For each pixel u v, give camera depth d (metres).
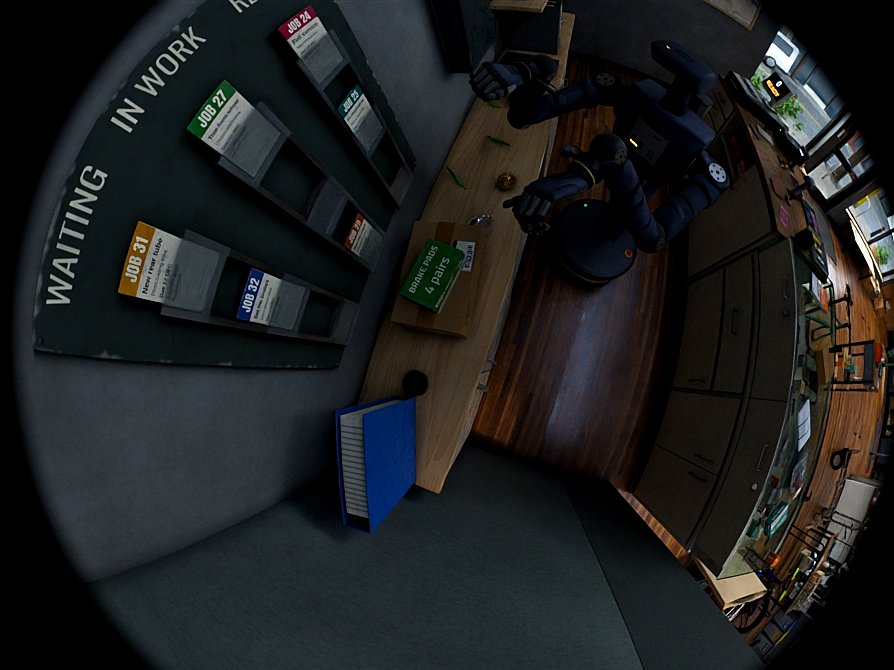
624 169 0.365
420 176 0.748
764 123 0.508
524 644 0.291
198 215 0.204
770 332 0.616
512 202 0.450
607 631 0.305
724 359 0.905
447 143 0.825
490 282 0.782
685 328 1.342
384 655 0.222
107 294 0.107
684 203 0.478
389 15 0.285
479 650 0.272
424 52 0.457
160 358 0.197
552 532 0.770
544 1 0.498
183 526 0.222
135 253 0.127
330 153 0.376
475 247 0.677
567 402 1.542
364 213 0.514
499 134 0.833
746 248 0.788
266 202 0.300
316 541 0.444
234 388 0.352
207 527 0.278
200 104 0.126
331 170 0.398
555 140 1.723
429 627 0.313
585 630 0.320
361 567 0.424
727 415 0.784
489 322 0.771
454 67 0.581
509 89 0.390
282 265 0.379
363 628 0.268
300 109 0.269
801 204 0.468
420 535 0.611
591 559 0.616
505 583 0.486
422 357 0.795
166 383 0.218
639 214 0.451
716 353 0.984
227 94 0.143
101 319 0.103
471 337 0.776
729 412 0.776
